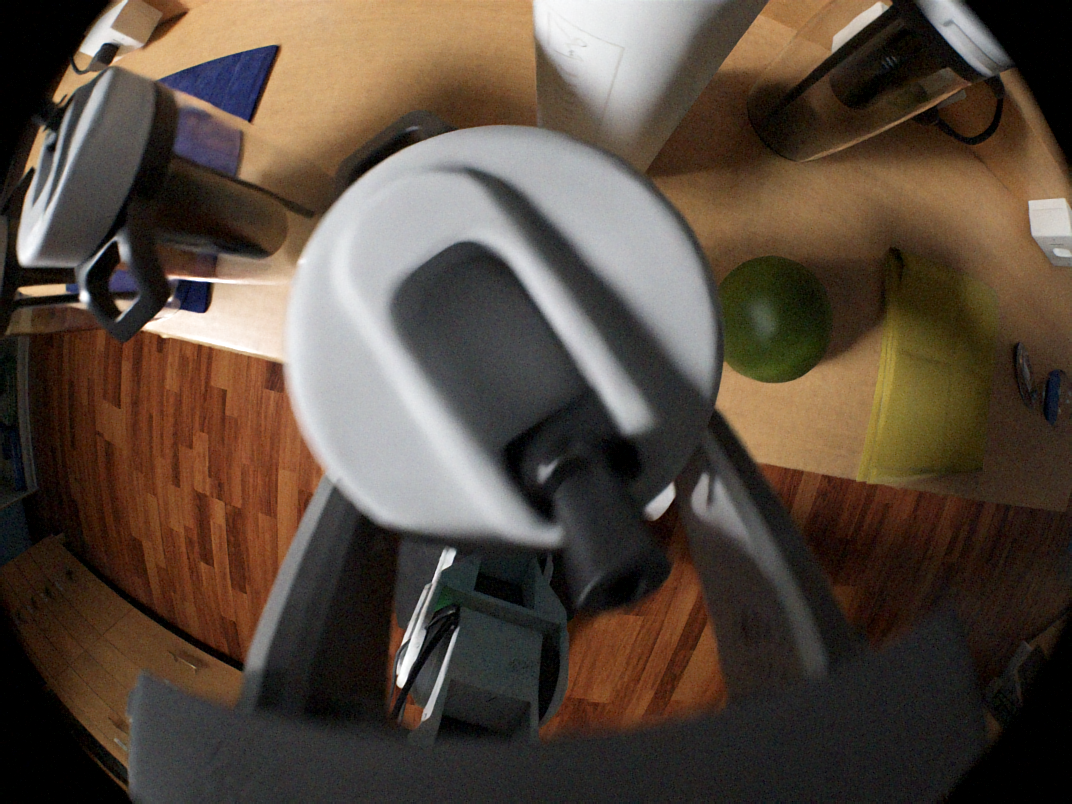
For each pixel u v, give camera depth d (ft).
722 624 0.230
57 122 0.171
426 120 0.304
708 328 0.220
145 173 0.293
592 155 0.195
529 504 0.222
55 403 3.725
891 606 3.935
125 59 0.796
